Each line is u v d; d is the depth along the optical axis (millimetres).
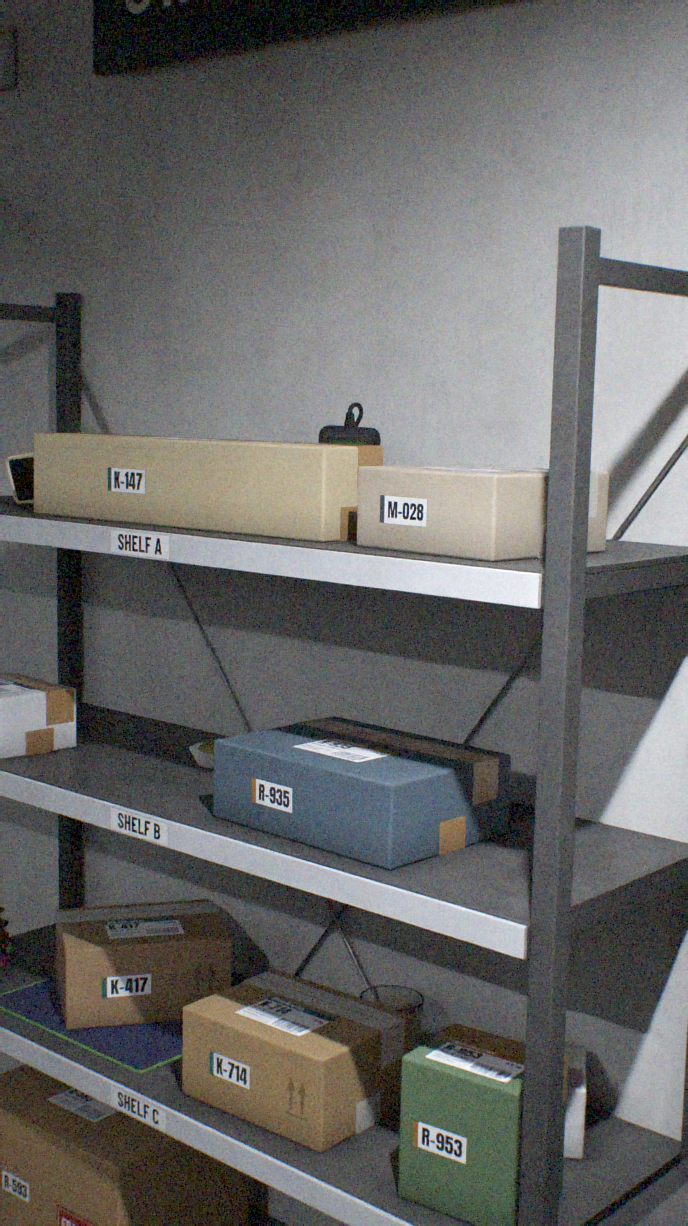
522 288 1913
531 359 1914
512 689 1981
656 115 1767
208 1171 2224
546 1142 1529
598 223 1832
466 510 1564
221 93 2236
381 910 1640
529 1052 1531
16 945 2470
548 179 1873
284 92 2152
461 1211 1662
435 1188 1680
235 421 2278
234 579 2311
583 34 1822
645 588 1617
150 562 2437
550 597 1464
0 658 2736
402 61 2007
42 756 2178
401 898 1619
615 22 1792
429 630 2065
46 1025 2153
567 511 1442
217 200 2261
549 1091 1523
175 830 1856
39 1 2495
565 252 1417
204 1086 1926
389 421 2078
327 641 2193
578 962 1950
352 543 1720
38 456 2027
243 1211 2297
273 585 2256
